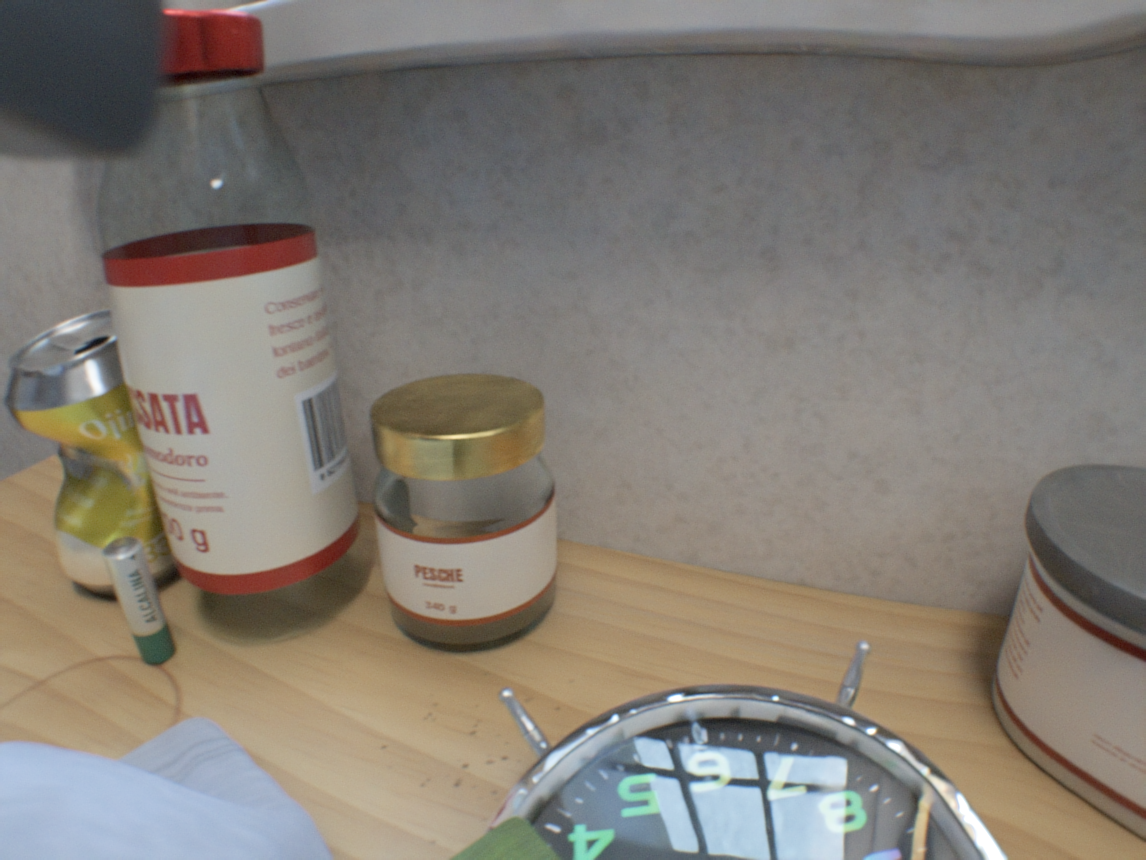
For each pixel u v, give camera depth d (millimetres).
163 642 235
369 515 336
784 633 252
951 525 251
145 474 257
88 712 211
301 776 194
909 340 232
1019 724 189
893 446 248
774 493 271
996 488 239
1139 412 211
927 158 209
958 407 234
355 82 269
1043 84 188
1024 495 236
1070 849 167
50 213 364
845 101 212
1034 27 159
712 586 279
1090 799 175
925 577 262
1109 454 219
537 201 261
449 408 235
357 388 327
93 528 256
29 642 242
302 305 223
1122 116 185
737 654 242
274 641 251
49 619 255
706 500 283
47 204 362
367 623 261
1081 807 176
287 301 216
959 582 257
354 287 306
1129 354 206
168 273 193
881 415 245
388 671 237
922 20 167
